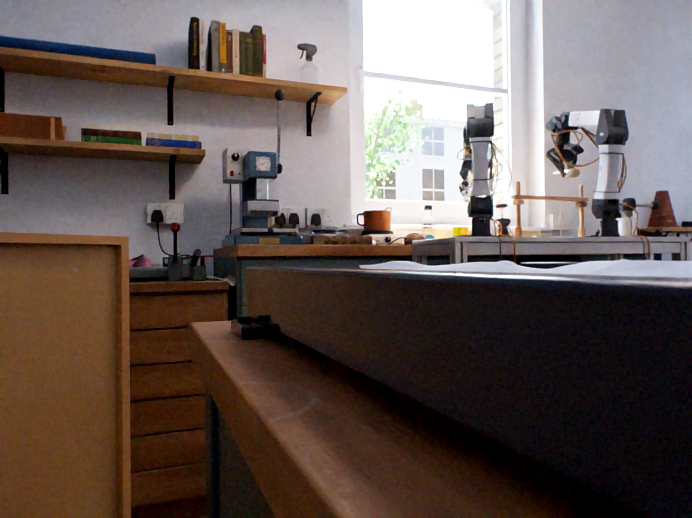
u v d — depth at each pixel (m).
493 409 0.152
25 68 2.031
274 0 2.454
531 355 0.137
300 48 2.370
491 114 1.765
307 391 0.266
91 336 1.056
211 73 2.151
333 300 0.279
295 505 0.176
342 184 2.567
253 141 2.412
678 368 0.100
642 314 0.107
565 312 0.126
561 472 0.128
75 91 2.150
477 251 1.602
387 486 0.153
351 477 0.160
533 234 2.981
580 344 0.122
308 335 0.321
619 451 0.112
